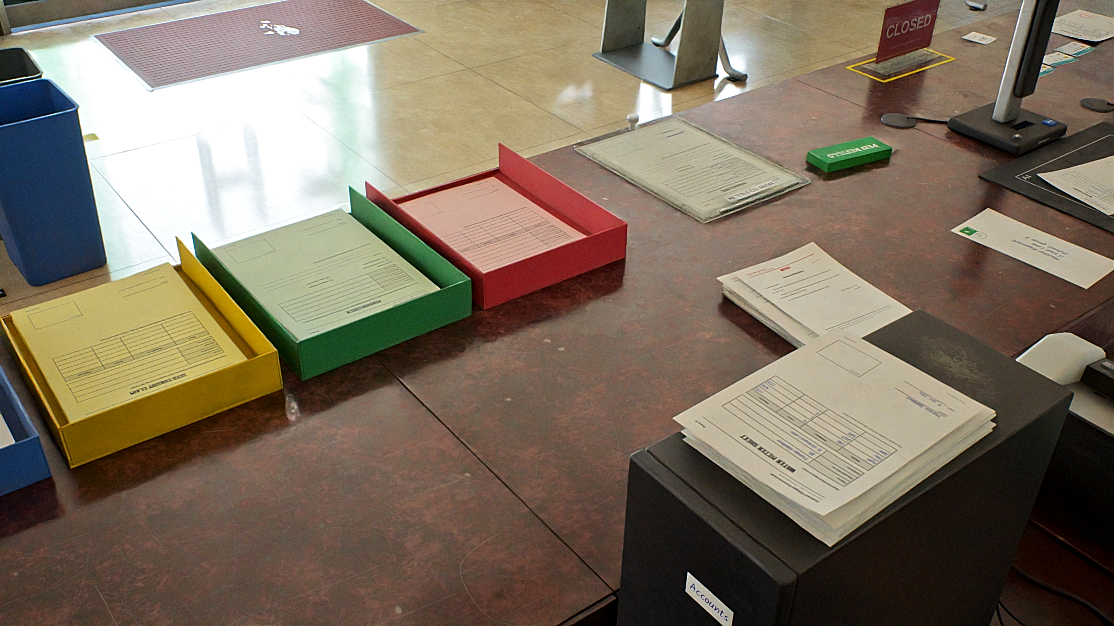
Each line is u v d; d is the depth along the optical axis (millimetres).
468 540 1084
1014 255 1591
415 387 1294
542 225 1629
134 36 4785
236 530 1089
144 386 1254
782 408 854
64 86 4292
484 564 1057
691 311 1447
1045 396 912
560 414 1257
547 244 1581
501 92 4336
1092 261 1582
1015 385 925
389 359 1341
